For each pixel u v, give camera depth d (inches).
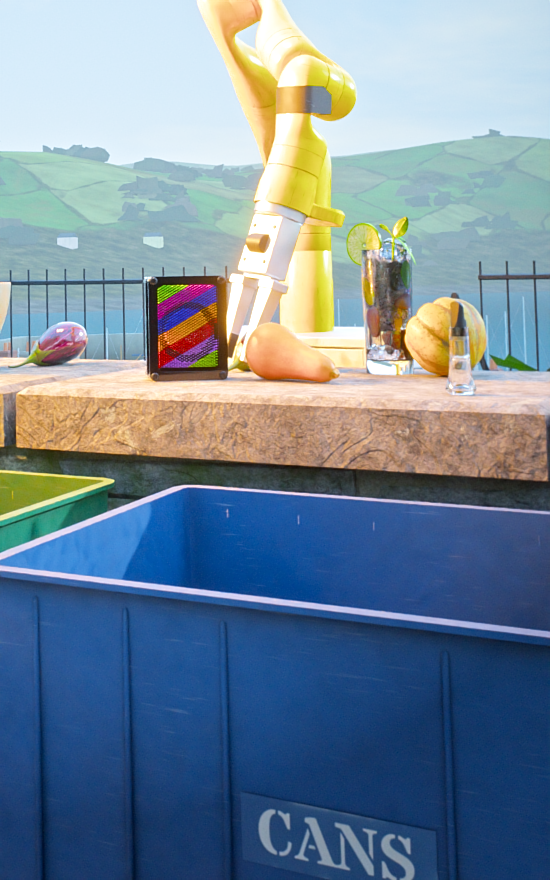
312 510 47.17
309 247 83.88
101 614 34.76
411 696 30.49
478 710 29.70
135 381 58.08
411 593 45.16
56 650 35.43
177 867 33.41
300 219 62.44
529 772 29.10
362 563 46.10
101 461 55.02
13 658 36.13
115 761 34.41
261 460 50.59
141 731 34.05
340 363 76.47
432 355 56.95
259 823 32.28
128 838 33.95
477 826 29.64
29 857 35.68
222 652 32.86
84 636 35.00
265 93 77.92
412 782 30.41
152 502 46.86
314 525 47.09
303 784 31.76
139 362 70.16
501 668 29.47
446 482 47.80
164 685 33.75
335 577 46.57
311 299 83.65
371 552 45.97
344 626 31.36
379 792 30.80
